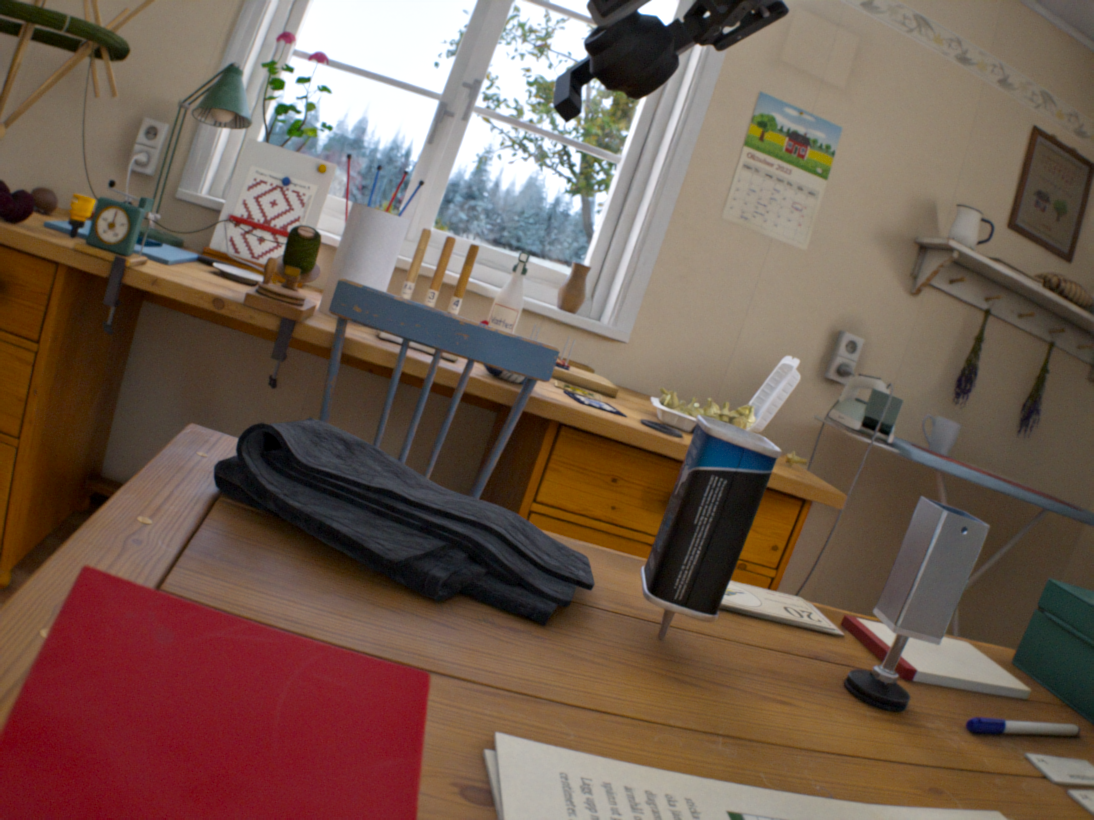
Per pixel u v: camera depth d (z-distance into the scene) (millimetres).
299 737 201
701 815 345
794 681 554
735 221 2436
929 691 610
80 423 1957
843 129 2434
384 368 2320
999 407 2664
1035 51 2474
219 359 2314
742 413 2002
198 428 660
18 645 293
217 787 180
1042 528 2776
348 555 515
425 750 341
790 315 2508
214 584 417
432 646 441
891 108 2442
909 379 2597
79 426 1955
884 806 393
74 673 188
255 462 543
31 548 1787
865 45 2398
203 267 1895
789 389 1884
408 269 2305
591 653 501
